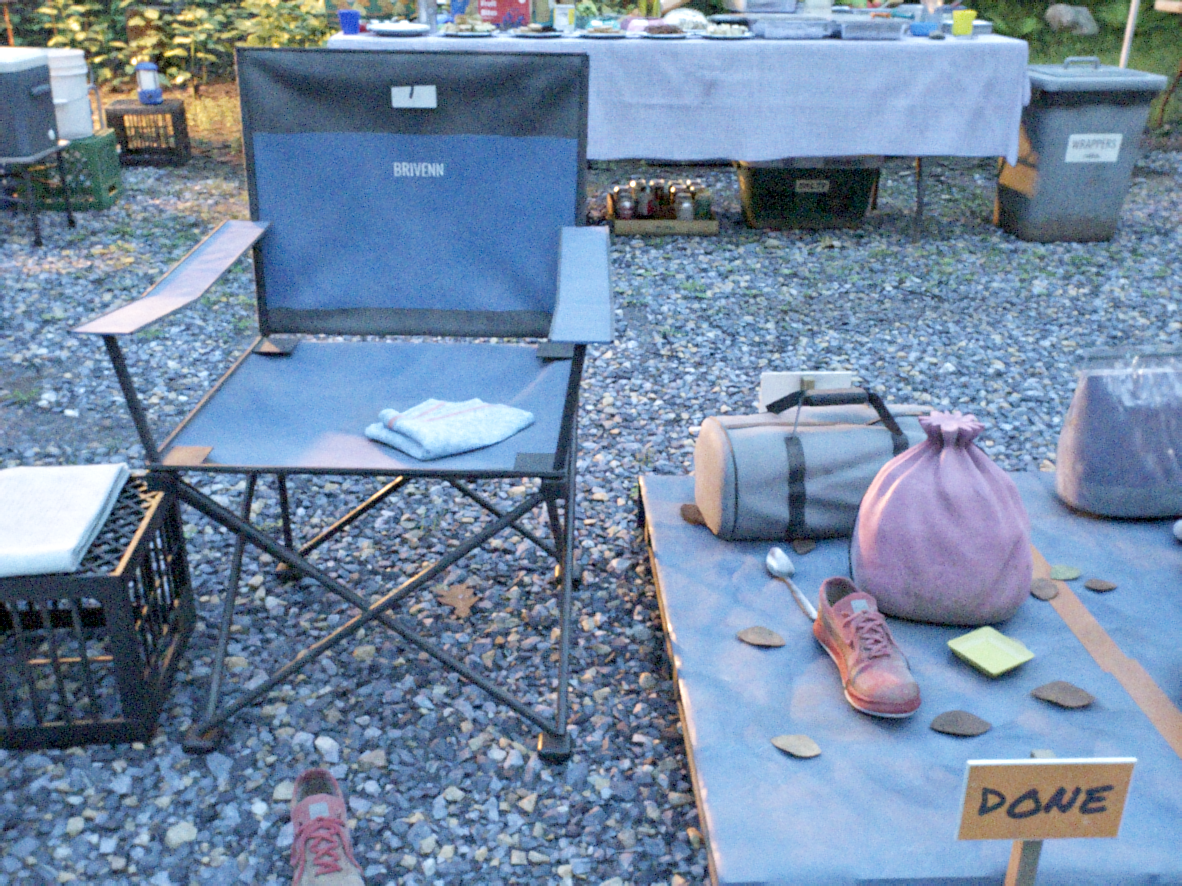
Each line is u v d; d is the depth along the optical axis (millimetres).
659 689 1822
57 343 3321
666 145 4221
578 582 2099
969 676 1613
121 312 1511
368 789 1604
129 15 8892
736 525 1920
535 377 1883
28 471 1819
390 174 1930
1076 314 3686
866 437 1951
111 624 1608
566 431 1459
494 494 2460
